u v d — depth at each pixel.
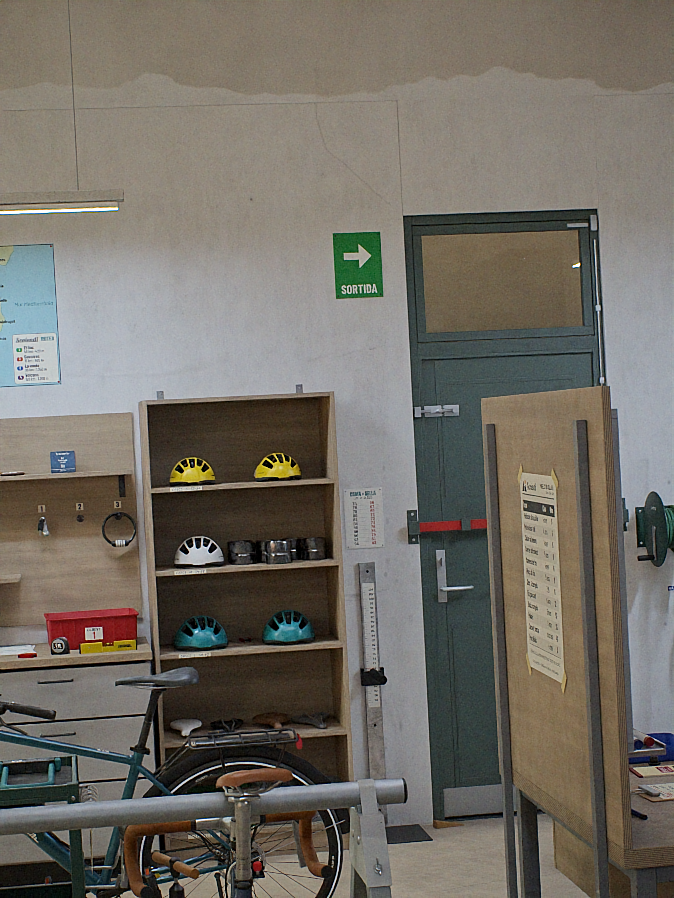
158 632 7.659
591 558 3.541
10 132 7.957
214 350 8.086
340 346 8.164
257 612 8.106
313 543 7.873
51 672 7.409
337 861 6.289
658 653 8.377
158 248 8.049
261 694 8.110
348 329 8.169
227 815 3.529
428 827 8.150
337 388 8.163
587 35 8.316
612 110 8.334
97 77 8.008
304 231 8.139
